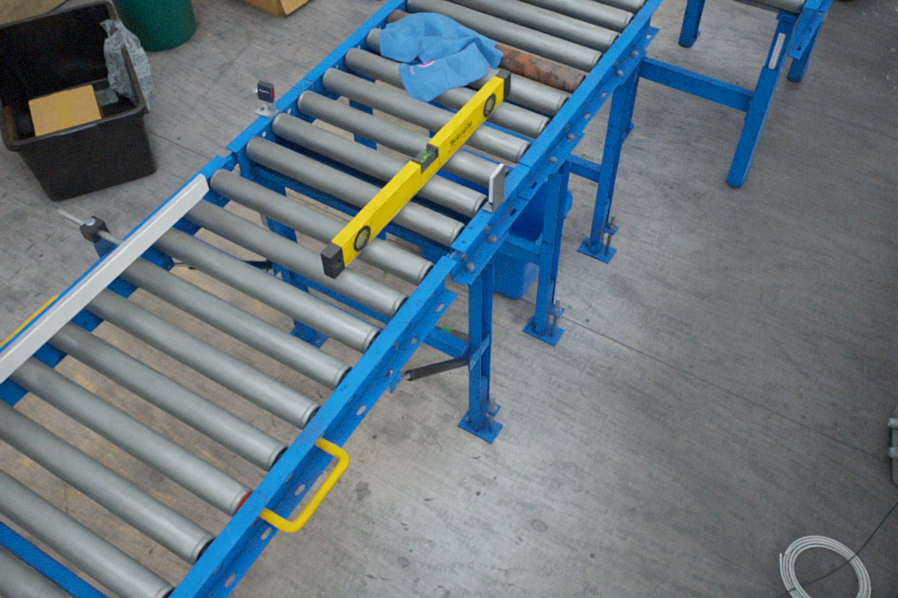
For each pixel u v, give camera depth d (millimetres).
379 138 1770
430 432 2181
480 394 2044
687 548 1981
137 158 2706
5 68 2844
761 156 2784
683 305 2416
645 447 2143
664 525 2016
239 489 1271
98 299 1499
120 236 2622
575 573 1950
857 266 2491
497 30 1979
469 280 1641
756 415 2193
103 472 1294
